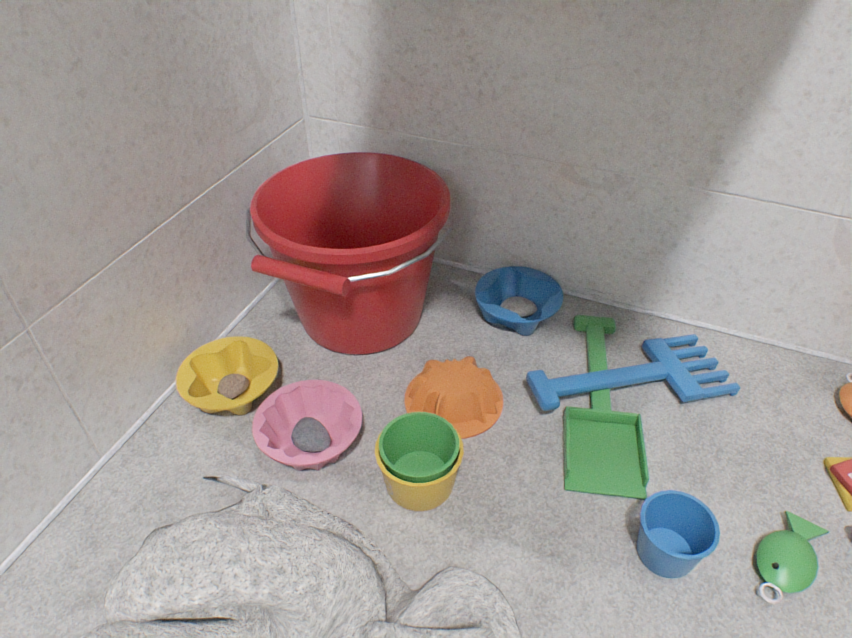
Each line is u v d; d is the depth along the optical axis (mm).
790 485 525
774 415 583
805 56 486
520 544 486
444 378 575
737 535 490
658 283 669
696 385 588
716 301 655
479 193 686
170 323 585
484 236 719
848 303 599
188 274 592
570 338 663
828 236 567
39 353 456
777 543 467
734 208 586
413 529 496
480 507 511
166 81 503
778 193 561
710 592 456
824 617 440
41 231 432
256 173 651
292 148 702
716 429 571
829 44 475
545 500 516
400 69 630
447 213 576
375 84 652
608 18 527
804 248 583
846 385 594
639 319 686
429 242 574
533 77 584
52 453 490
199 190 576
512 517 504
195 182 568
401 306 606
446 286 730
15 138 395
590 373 591
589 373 591
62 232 448
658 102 554
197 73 534
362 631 370
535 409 590
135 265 525
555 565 473
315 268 546
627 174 608
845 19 460
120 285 514
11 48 377
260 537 404
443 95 630
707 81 527
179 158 541
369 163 661
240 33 571
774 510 507
